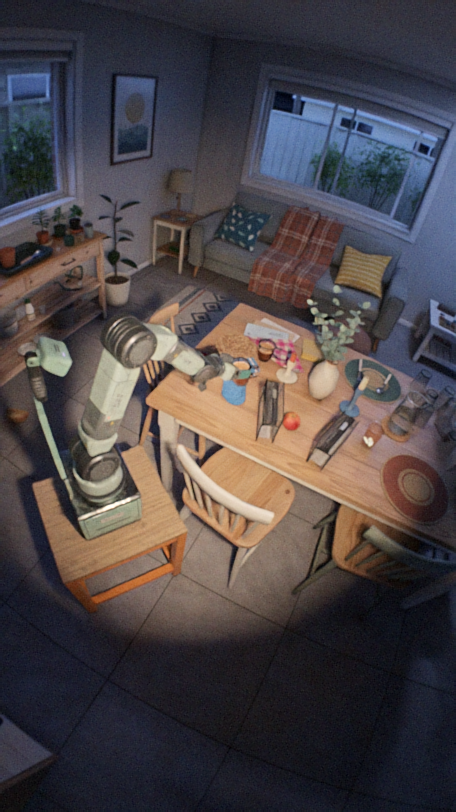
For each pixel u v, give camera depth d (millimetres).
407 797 973
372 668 1420
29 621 1376
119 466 979
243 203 3318
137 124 2458
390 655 1466
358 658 1453
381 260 2984
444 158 2437
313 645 1487
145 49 2021
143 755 1082
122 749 1086
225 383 1480
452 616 1613
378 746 1160
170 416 1447
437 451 1410
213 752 1126
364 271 2980
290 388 1537
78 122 1974
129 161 2618
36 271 2023
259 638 1490
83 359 2571
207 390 1458
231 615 1551
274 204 3226
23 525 1681
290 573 1727
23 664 1243
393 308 2793
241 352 1646
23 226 2074
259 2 1399
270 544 1824
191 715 1225
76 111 1902
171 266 3746
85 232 2301
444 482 1292
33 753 809
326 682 1369
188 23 2134
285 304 3513
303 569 1749
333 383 1432
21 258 2044
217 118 3106
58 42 1452
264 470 1596
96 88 1921
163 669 1345
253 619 1549
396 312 2801
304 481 1258
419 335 3579
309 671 1401
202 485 1140
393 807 945
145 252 3561
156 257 3777
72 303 2608
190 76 2626
